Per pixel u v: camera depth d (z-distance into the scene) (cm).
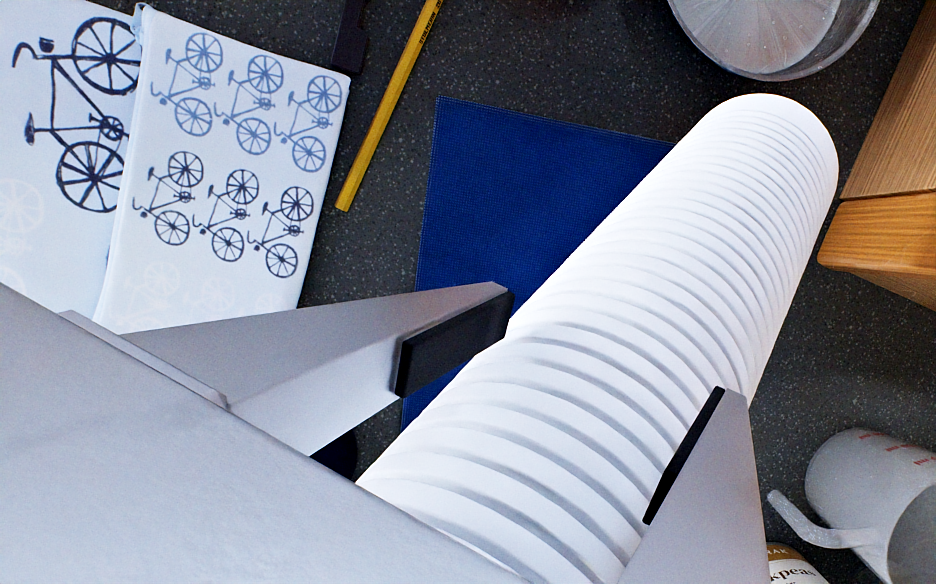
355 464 39.9
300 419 8.1
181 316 35.8
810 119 22.7
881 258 34.7
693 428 9.7
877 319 43.8
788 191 19.1
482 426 10.7
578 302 13.4
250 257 35.5
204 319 36.0
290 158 34.6
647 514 9.0
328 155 34.9
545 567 9.1
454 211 37.7
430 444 10.6
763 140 20.2
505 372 11.8
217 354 7.5
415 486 9.7
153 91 32.6
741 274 15.6
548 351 12.1
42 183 33.8
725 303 14.8
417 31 34.9
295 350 8.1
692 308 13.8
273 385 7.3
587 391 11.4
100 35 32.5
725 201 17.0
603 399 11.3
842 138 40.4
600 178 38.5
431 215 37.6
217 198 34.8
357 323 9.2
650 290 13.9
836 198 41.3
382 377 9.4
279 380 7.4
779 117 21.9
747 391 14.8
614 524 10.2
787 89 39.2
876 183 37.5
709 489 8.2
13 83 32.4
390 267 38.3
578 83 37.4
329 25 34.7
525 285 39.5
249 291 35.9
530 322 13.3
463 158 37.1
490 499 9.6
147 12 31.6
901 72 38.9
